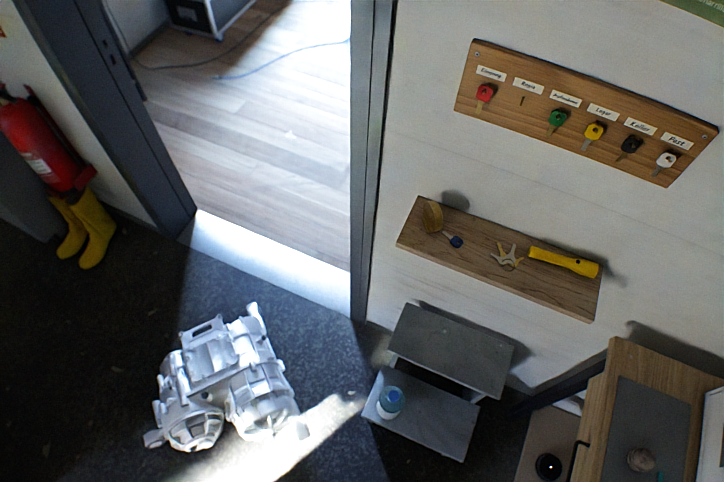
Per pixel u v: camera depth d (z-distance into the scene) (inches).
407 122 33.39
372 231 48.42
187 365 63.33
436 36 26.36
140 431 66.50
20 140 57.22
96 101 54.35
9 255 81.41
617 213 31.59
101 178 74.50
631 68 22.53
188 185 91.35
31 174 71.06
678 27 19.60
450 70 27.97
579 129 26.53
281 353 73.94
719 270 31.21
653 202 29.21
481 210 38.22
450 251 37.06
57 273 79.88
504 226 38.67
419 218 38.68
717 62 19.91
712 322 36.43
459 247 37.29
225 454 65.51
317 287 80.26
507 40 24.58
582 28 22.04
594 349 49.79
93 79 52.48
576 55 23.44
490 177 34.43
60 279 79.27
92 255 79.78
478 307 53.58
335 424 68.45
